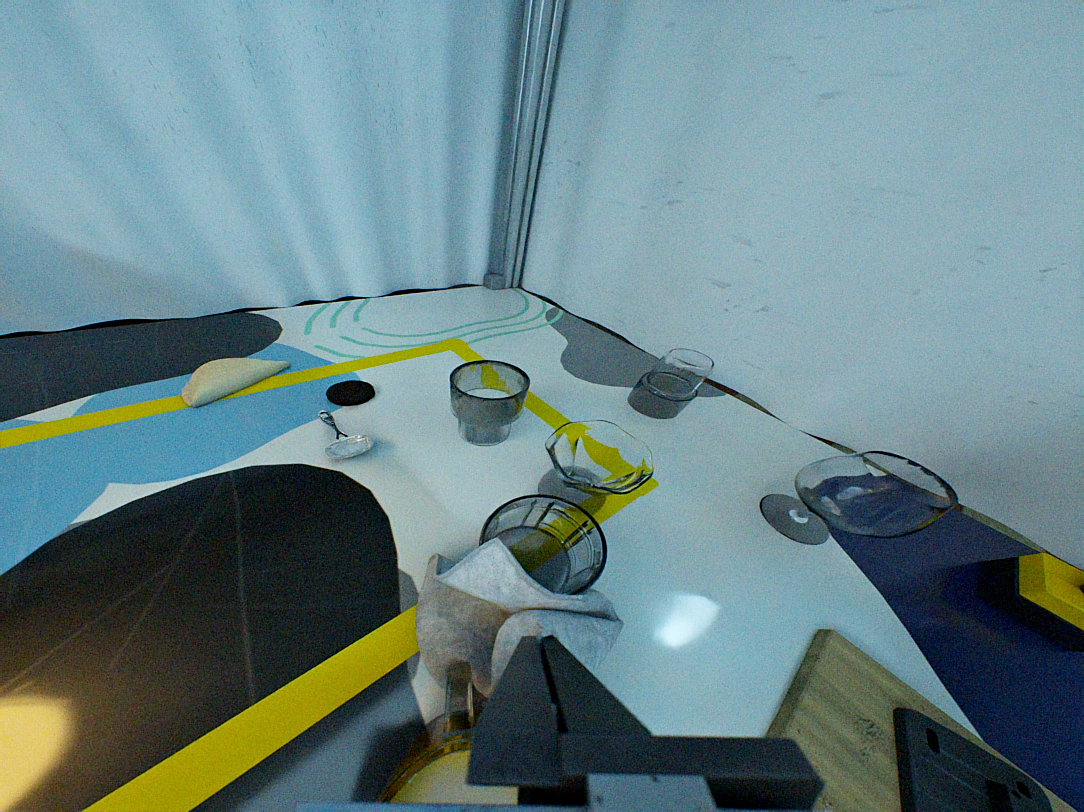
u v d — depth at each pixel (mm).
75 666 204
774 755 68
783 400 514
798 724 219
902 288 369
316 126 448
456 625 240
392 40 432
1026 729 245
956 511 416
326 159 478
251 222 479
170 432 348
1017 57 267
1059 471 355
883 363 403
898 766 209
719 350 556
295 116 435
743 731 223
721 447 452
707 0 374
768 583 307
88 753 179
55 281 427
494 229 724
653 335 619
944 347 365
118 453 321
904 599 313
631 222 564
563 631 178
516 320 679
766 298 472
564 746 68
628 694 230
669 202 500
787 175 389
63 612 223
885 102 318
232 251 498
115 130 363
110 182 384
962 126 299
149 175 401
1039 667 282
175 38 340
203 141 398
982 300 329
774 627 278
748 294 480
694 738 71
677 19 399
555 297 780
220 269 511
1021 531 400
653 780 63
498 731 74
